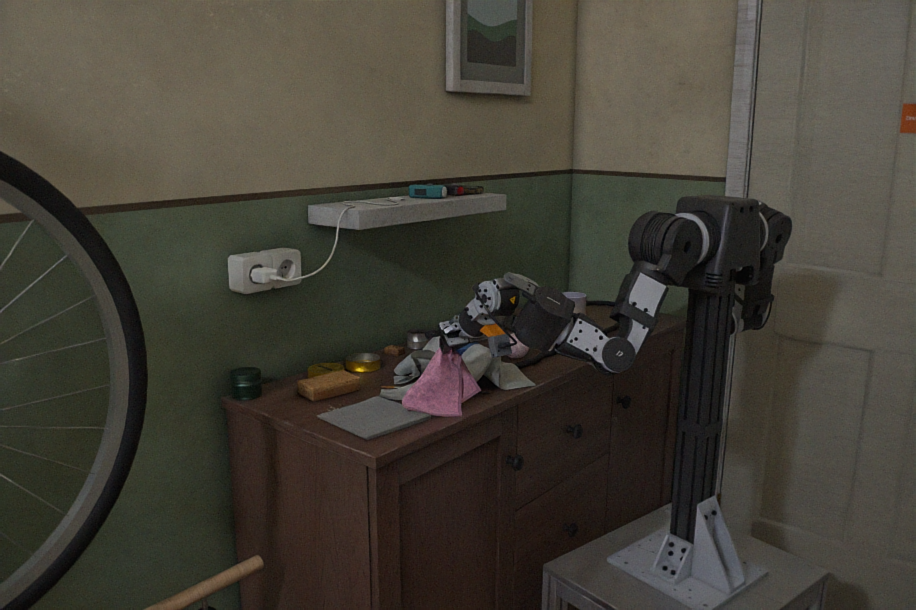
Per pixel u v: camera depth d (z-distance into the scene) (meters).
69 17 1.212
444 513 1.460
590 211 2.428
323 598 1.441
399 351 1.808
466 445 1.468
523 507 1.663
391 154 1.819
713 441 1.511
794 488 2.162
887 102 1.850
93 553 1.381
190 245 1.446
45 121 1.209
